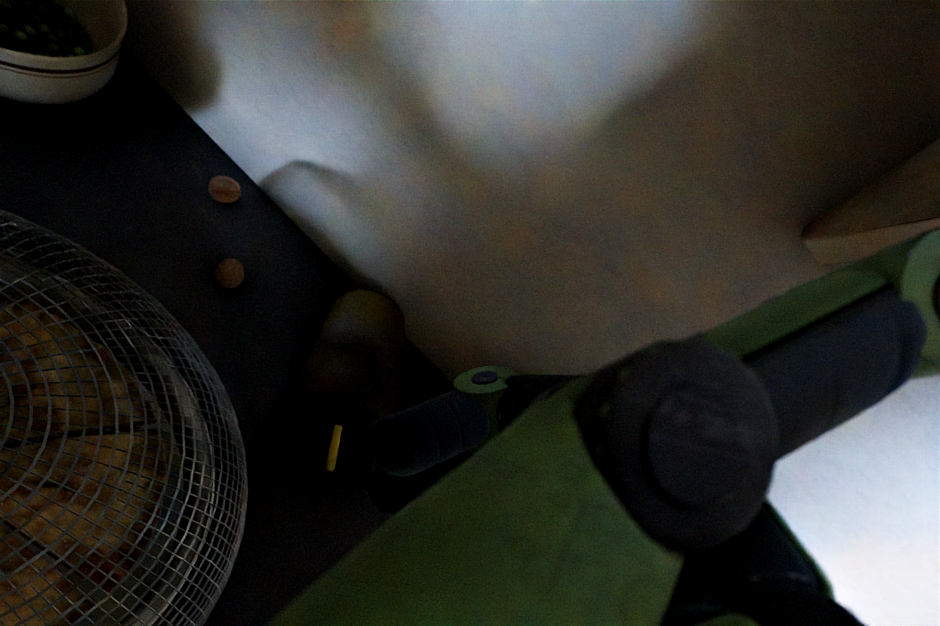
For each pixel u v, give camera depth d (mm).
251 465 359
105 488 273
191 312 370
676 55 245
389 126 341
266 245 421
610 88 267
